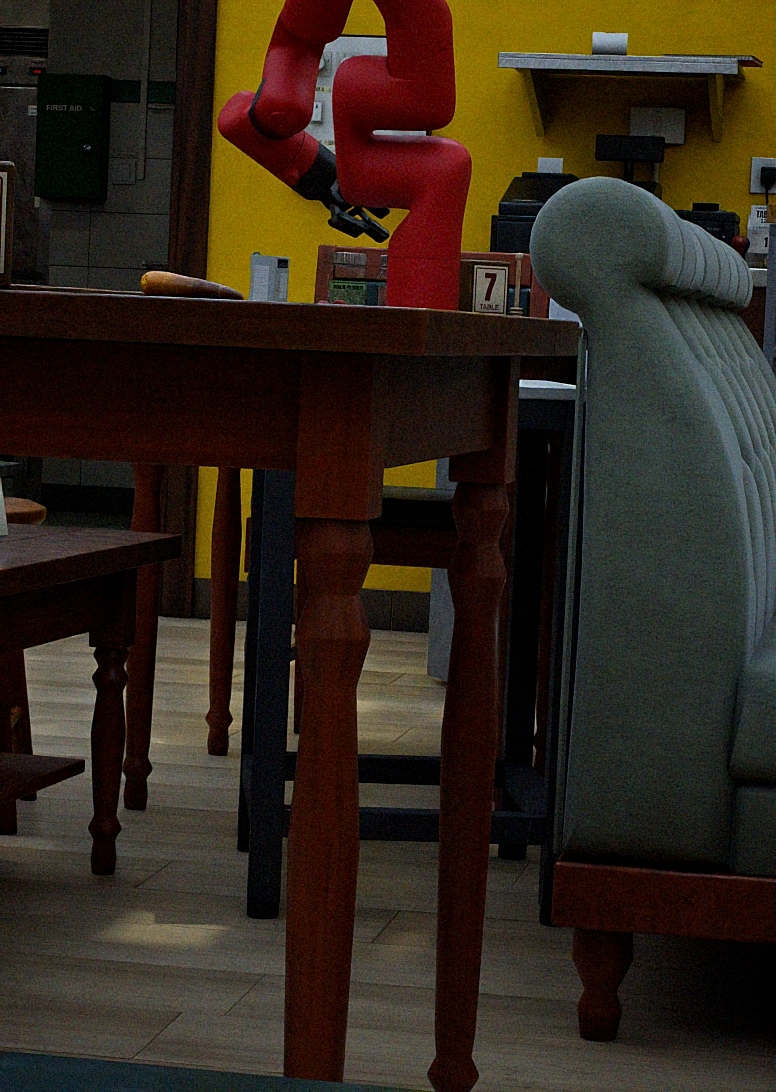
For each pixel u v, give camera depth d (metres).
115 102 10.190
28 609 3.312
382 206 3.611
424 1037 2.888
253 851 3.415
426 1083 2.712
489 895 3.632
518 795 3.724
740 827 2.835
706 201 6.563
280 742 3.408
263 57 6.730
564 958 3.284
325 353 1.906
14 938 3.257
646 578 2.823
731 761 2.824
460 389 2.282
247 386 1.931
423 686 5.731
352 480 1.907
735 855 2.839
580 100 6.601
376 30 6.677
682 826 2.833
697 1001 3.100
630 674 2.832
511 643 3.857
